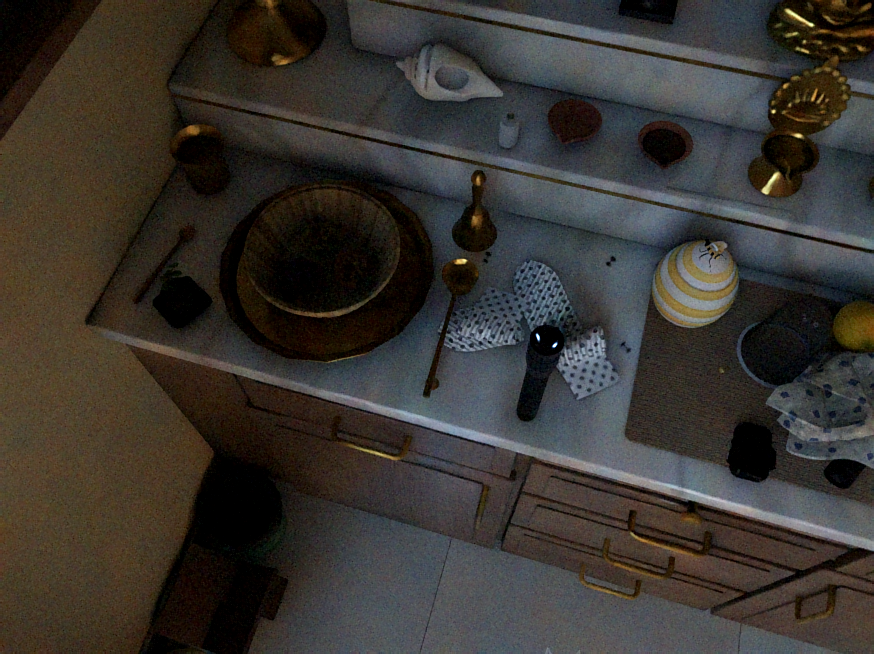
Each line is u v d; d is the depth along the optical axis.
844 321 0.906
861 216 0.906
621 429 0.900
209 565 1.467
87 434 1.050
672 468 0.877
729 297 0.888
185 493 1.433
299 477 1.433
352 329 0.961
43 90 0.800
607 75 0.956
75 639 1.162
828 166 0.942
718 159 0.949
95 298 0.987
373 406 0.923
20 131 0.782
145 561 1.336
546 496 1.085
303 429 1.146
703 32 0.898
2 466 0.889
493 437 0.898
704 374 0.928
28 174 0.809
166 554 1.418
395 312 0.972
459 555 1.574
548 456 0.897
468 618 1.516
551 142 0.964
